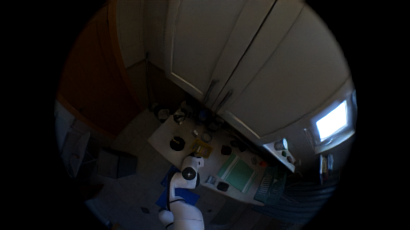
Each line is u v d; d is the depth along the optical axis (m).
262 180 0.696
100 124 0.692
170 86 1.018
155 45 0.632
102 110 0.672
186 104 0.731
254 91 0.213
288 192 0.580
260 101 0.220
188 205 0.193
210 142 0.831
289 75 0.122
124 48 0.515
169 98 1.276
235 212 0.990
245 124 0.320
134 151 1.200
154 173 1.143
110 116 0.872
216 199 1.149
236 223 0.748
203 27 0.152
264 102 0.213
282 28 0.059
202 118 0.738
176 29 0.184
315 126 0.298
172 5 0.102
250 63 0.162
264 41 0.106
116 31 0.251
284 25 0.051
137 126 1.443
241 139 0.885
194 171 0.341
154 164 1.227
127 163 0.809
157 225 0.473
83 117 0.331
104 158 0.437
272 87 0.171
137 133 1.381
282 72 0.130
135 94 1.182
